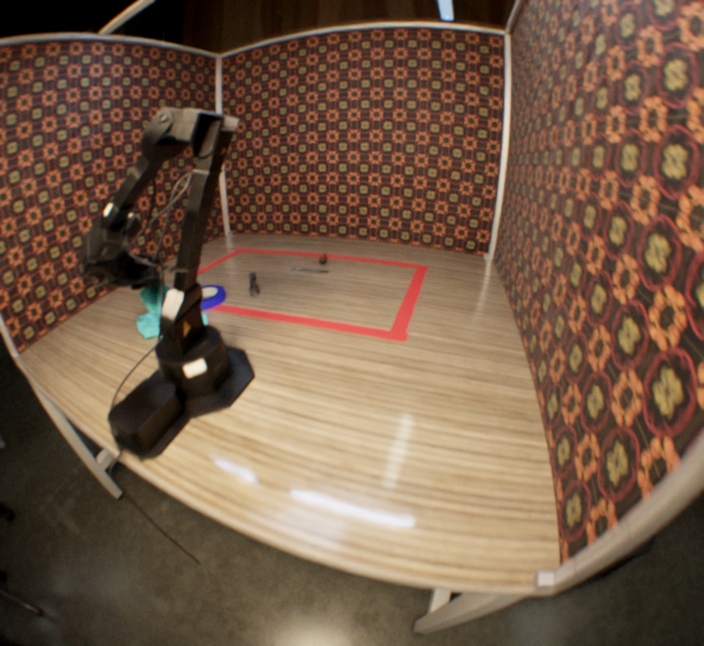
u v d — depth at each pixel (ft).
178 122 0.854
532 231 2.080
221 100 3.658
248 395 1.631
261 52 3.099
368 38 2.727
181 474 1.162
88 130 1.945
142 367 1.795
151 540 2.693
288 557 2.812
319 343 2.077
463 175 3.461
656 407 0.563
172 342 1.413
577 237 1.253
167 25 5.592
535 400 1.585
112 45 1.586
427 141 3.362
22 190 1.475
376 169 3.760
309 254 3.762
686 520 2.165
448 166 3.459
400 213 3.997
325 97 3.358
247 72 3.324
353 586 2.549
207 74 3.200
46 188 1.745
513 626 1.930
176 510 3.128
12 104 0.914
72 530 2.421
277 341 2.091
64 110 1.536
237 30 5.919
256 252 3.897
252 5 5.304
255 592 2.408
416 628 1.960
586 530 0.720
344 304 2.574
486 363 1.896
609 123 0.773
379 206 4.030
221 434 1.385
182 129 0.861
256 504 1.086
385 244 4.201
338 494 1.148
